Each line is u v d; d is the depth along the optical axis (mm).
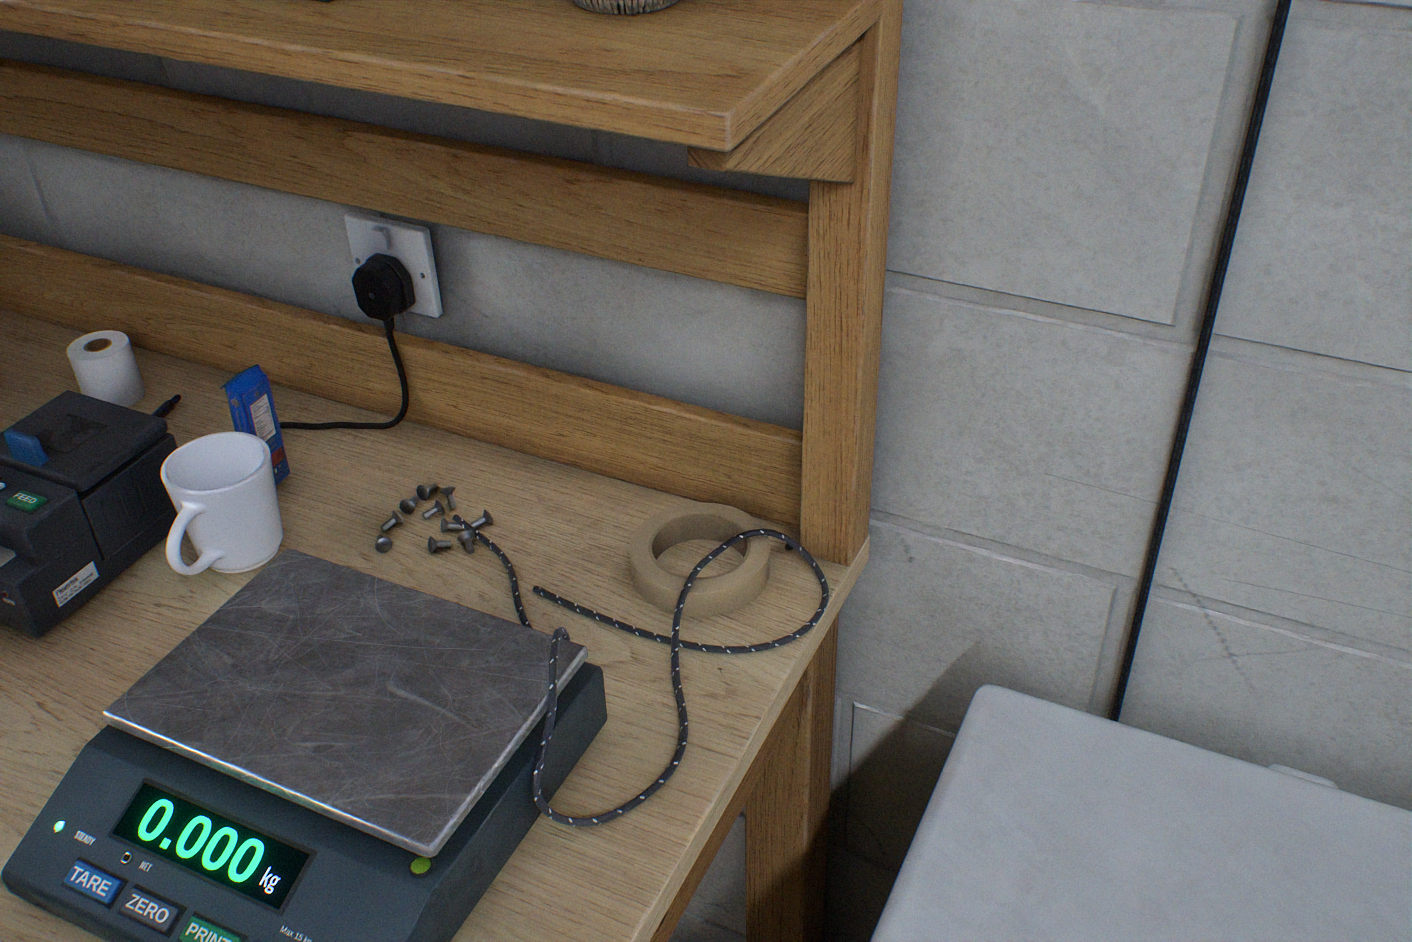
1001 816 902
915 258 952
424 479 1163
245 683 850
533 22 737
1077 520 1017
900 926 835
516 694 837
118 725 829
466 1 771
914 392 1017
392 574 1061
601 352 1137
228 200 1237
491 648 871
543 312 1141
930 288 964
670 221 972
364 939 734
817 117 766
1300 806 903
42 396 1288
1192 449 940
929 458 1046
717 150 636
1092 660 1089
